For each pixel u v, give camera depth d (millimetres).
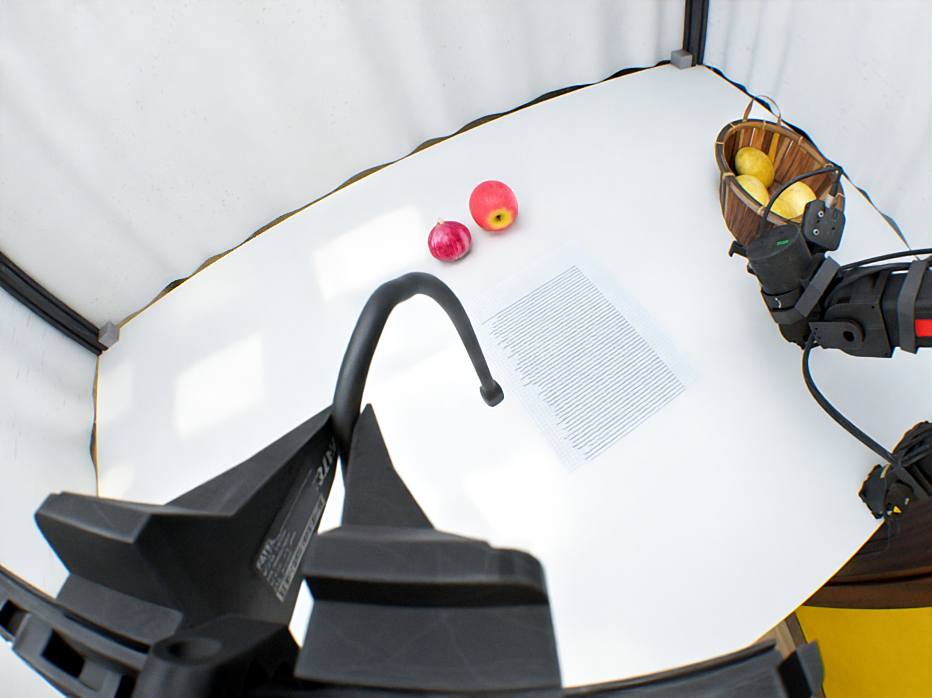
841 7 367
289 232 791
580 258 626
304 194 797
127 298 774
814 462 424
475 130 813
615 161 703
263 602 77
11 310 550
